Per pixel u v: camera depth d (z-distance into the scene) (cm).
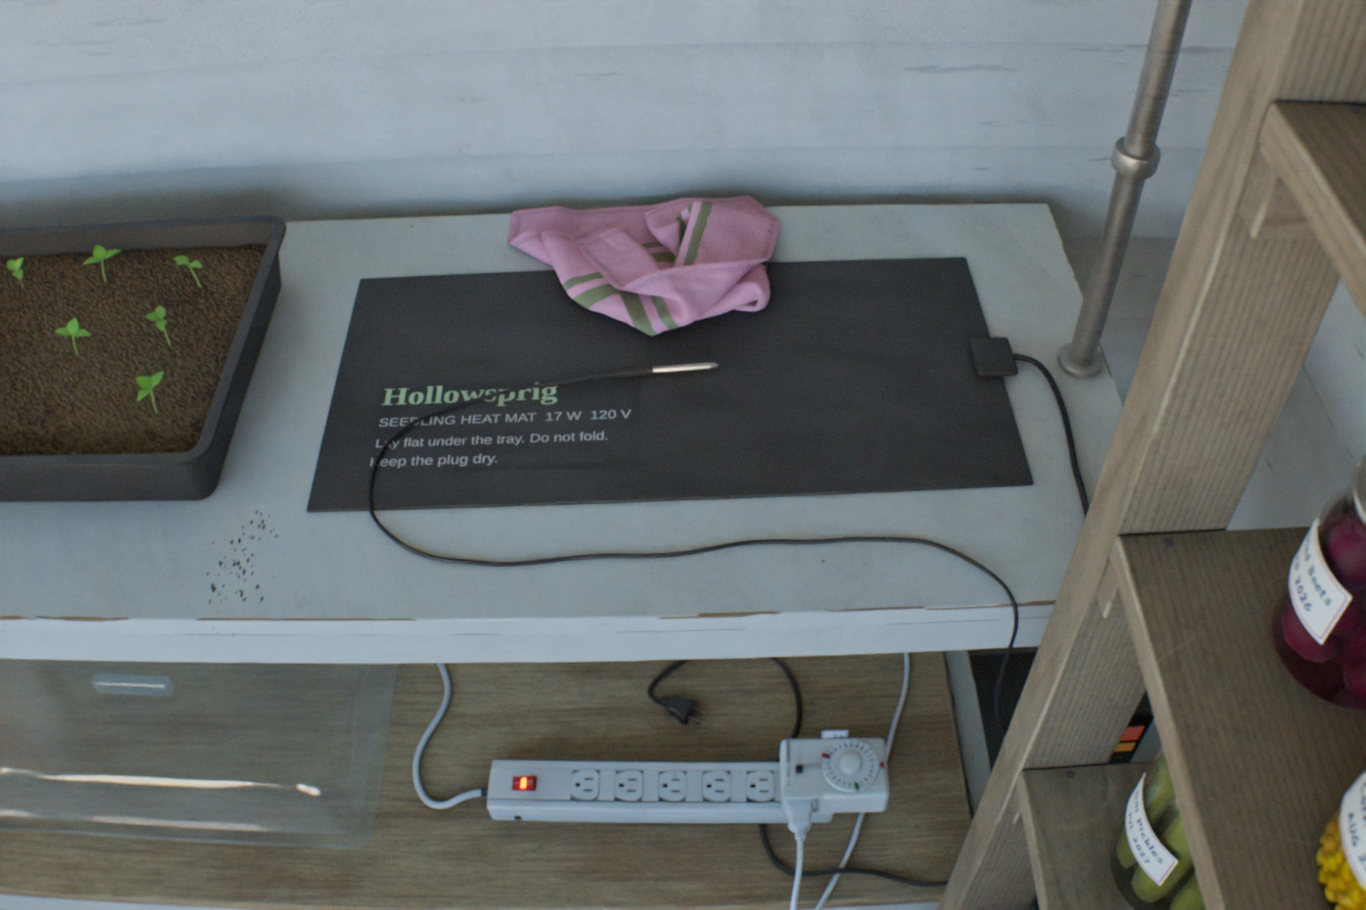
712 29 98.0
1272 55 42.2
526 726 131.2
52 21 94.8
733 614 77.3
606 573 79.6
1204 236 49.3
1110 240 83.3
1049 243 103.3
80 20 94.9
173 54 97.4
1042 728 76.1
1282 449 106.1
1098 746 78.3
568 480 84.8
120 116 101.9
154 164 105.3
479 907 116.7
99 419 83.5
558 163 107.9
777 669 136.1
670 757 128.5
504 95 102.3
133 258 96.6
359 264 102.2
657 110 103.7
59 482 81.2
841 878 118.6
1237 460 57.6
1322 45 41.2
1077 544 67.7
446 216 106.7
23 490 82.0
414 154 105.8
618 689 134.5
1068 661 70.3
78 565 79.9
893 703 132.8
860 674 135.5
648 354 93.6
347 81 100.9
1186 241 51.2
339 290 99.9
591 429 88.2
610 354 93.6
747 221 100.8
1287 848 48.9
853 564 79.9
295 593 78.4
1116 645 69.2
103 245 97.4
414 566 80.0
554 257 99.4
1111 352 125.9
